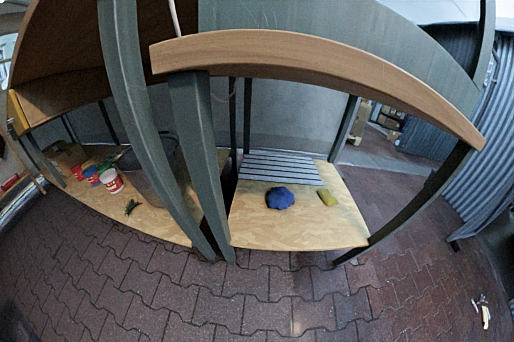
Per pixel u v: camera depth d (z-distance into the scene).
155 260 0.475
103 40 0.064
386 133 2.740
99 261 0.376
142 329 0.226
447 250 0.347
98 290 0.271
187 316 0.317
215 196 0.205
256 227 0.414
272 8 0.080
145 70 0.604
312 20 0.083
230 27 0.096
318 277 0.462
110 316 0.212
